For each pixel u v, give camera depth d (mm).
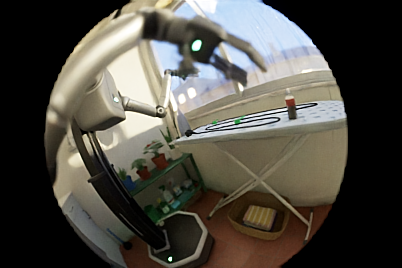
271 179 693
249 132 310
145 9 77
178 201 1046
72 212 324
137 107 610
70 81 53
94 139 388
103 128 425
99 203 685
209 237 571
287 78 439
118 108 389
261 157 692
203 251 460
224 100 753
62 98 51
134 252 604
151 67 1079
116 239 675
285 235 416
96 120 304
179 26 109
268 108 538
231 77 197
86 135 333
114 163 867
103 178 360
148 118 1159
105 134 827
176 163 1041
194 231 593
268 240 464
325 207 315
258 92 578
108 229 602
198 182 1320
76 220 308
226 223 785
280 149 575
